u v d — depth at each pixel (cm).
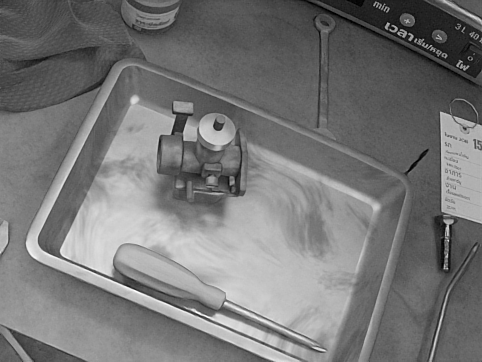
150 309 59.8
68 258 64.4
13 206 65.7
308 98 70.7
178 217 66.0
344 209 67.3
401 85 72.1
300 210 67.0
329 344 63.7
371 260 65.0
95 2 70.0
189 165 61.5
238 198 66.9
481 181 69.6
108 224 65.4
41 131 67.9
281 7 73.7
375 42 73.4
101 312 63.6
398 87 72.0
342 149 64.8
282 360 59.2
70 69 68.2
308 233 66.4
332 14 74.0
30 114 68.3
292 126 65.1
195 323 59.6
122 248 62.0
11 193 66.0
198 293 62.3
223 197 66.8
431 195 68.8
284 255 65.7
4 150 67.1
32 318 63.1
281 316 64.1
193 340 63.4
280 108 70.2
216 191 62.5
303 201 67.2
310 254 65.9
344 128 70.1
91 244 64.8
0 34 69.5
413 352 64.3
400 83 72.2
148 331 63.4
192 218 66.1
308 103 70.6
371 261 64.9
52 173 66.8
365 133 70.1
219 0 73.4
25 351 129.1
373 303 61.4
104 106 64.7
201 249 65.3
